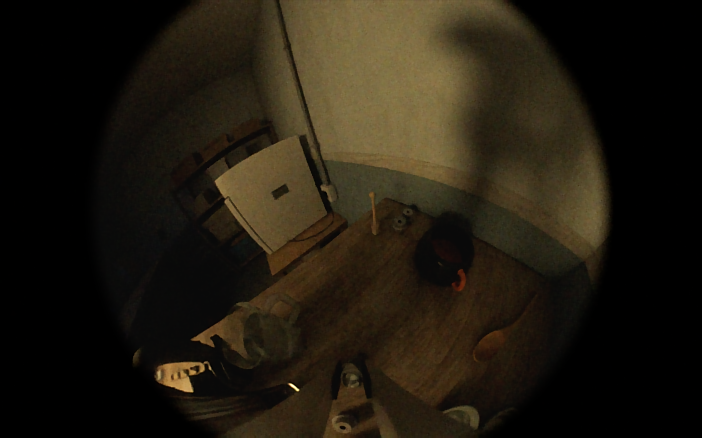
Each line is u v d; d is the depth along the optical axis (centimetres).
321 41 14.3
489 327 5.4
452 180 19.2
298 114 49.7
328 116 36.4
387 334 12.4
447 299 13.3
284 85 41.3
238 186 41.8
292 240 72.9
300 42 16.4
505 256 12.0
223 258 101.1
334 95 28.3
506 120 5.2
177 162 46.6
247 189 45.3
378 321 14.4
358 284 20.3
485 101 6.4
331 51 16.4
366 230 30.2
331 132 40.8
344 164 46.8
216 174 80.8
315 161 65.6
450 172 18.8
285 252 66.0
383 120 24.1
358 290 19.4
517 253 9.5
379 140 28.7
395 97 18.2
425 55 7.7
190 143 53.8
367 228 30.6
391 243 25.6
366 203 50.4
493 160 10.6
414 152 23.5
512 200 9.3
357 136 33.3
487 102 6.2
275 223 61.0
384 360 9.0
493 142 9.2
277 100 57.7
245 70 56.2
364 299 17.9
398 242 25.3
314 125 45.8
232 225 106.2
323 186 64.6
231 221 104.3
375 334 12.8
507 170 8.8
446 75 8.3
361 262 23.8
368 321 14.7
